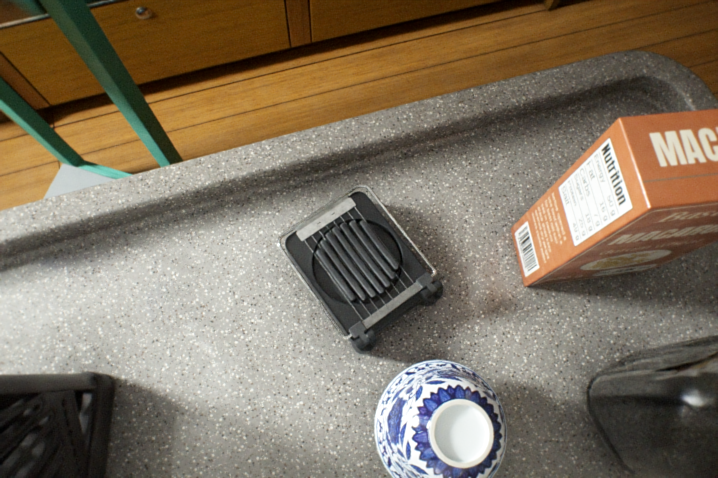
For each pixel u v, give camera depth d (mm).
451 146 483
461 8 1601
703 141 277
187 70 1471
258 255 440
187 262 435
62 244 433
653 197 264
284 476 385
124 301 421
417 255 447
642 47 1687
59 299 419
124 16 1222
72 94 1408
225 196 452
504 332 428
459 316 431
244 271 434
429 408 326
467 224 458
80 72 1343
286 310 426
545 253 392
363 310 404
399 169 473
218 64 1490
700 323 439
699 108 476
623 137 277
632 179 273
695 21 1737
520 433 403
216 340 415
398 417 342
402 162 475
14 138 1467
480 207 464
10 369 399
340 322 401
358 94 1570
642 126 278
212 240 442
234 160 435
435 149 481
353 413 402
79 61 1307
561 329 432
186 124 1508
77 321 414
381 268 417
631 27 1712
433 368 381
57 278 425
